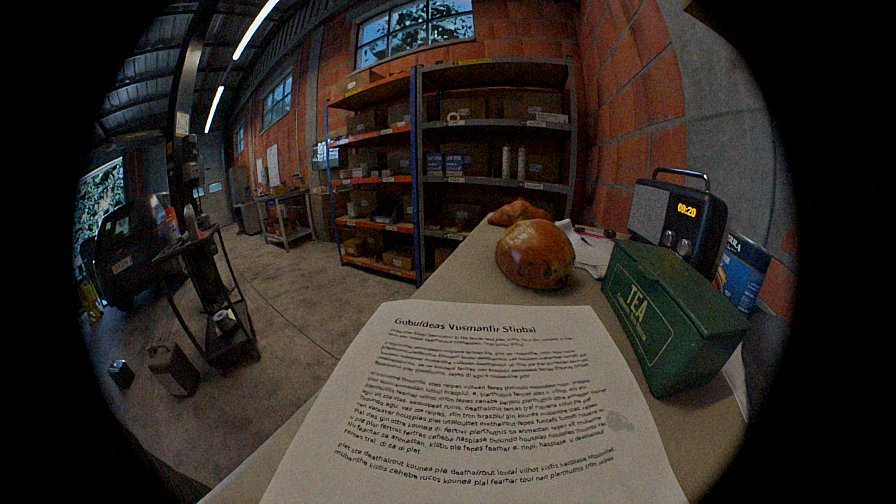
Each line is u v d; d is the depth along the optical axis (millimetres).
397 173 1725
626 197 625
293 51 1883
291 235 2644
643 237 289
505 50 1114
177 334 728
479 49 1190
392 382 108
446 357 127
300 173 2637
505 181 1164
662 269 99
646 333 91
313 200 2719
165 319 775
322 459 55
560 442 62
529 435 70
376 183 2144
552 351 122
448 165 1350
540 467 52
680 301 63
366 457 62
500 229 398
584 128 1138
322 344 1123
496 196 1673
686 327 52
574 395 86
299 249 2642
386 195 2146
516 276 203
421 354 130
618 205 708
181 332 772
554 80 991
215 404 467
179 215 832
